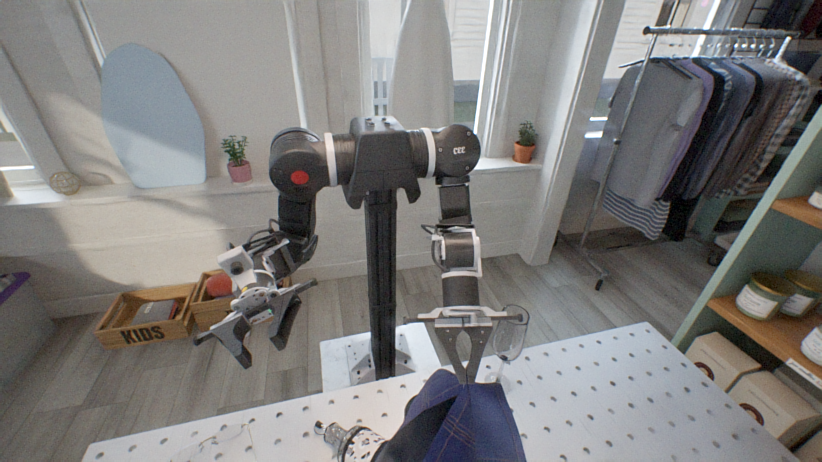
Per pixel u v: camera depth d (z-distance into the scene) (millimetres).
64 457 1260
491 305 1985
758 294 844
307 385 1529
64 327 1760
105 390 1482
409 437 632
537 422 693
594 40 1607
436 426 646
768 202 777
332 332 1785
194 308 1669
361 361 1038
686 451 655
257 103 1671
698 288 2167
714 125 1737
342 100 1754
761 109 1706
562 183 2005
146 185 1633
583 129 1848
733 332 1075
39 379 1516
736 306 895
